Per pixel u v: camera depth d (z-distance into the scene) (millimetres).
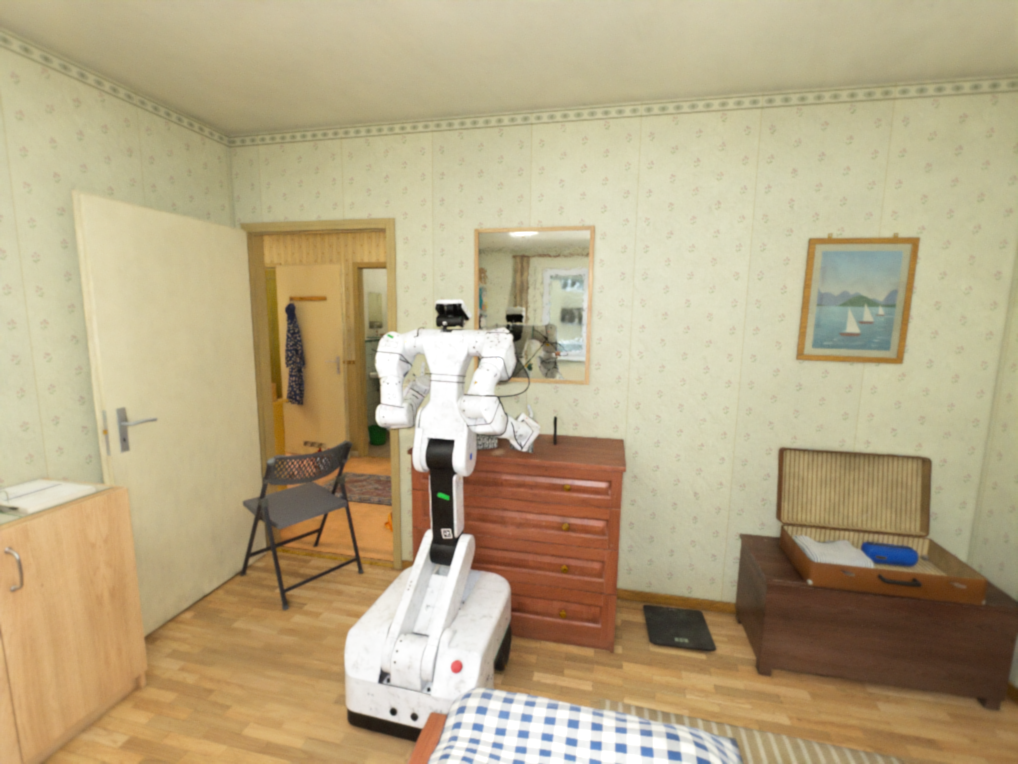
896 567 2039
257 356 2879
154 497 2228
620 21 1626
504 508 2154
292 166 2657
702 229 2248
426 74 2007
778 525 2356
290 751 1648
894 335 2122
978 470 2135
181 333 2333
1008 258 2004
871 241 2088
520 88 2121
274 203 2712
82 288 1918
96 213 1922
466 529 2210
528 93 2168
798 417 2269
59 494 1659
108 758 1606
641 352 2386
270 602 2501
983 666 1831
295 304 4883
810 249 2144
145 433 2171
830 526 2201
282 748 1659
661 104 2213
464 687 1584
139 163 2211
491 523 2187
